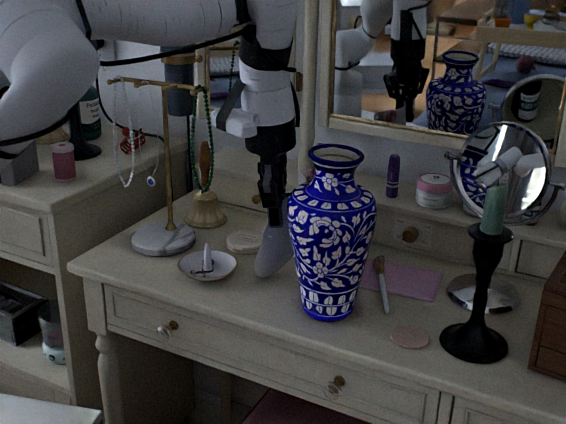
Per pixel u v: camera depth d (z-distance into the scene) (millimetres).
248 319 1046
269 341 1065
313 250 972
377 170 1393
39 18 715
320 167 954
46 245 1289
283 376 1077
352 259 982
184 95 1425
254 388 1770
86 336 1400
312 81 1299
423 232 1232
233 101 974
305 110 1321
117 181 1367
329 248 963
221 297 1101
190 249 1249
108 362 1278
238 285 1136
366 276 1162
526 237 1137
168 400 1736
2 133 731
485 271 936
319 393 1055
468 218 1189
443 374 934
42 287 1777
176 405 1776
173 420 1779
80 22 786
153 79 1574
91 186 1304
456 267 1207
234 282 1145
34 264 1323
